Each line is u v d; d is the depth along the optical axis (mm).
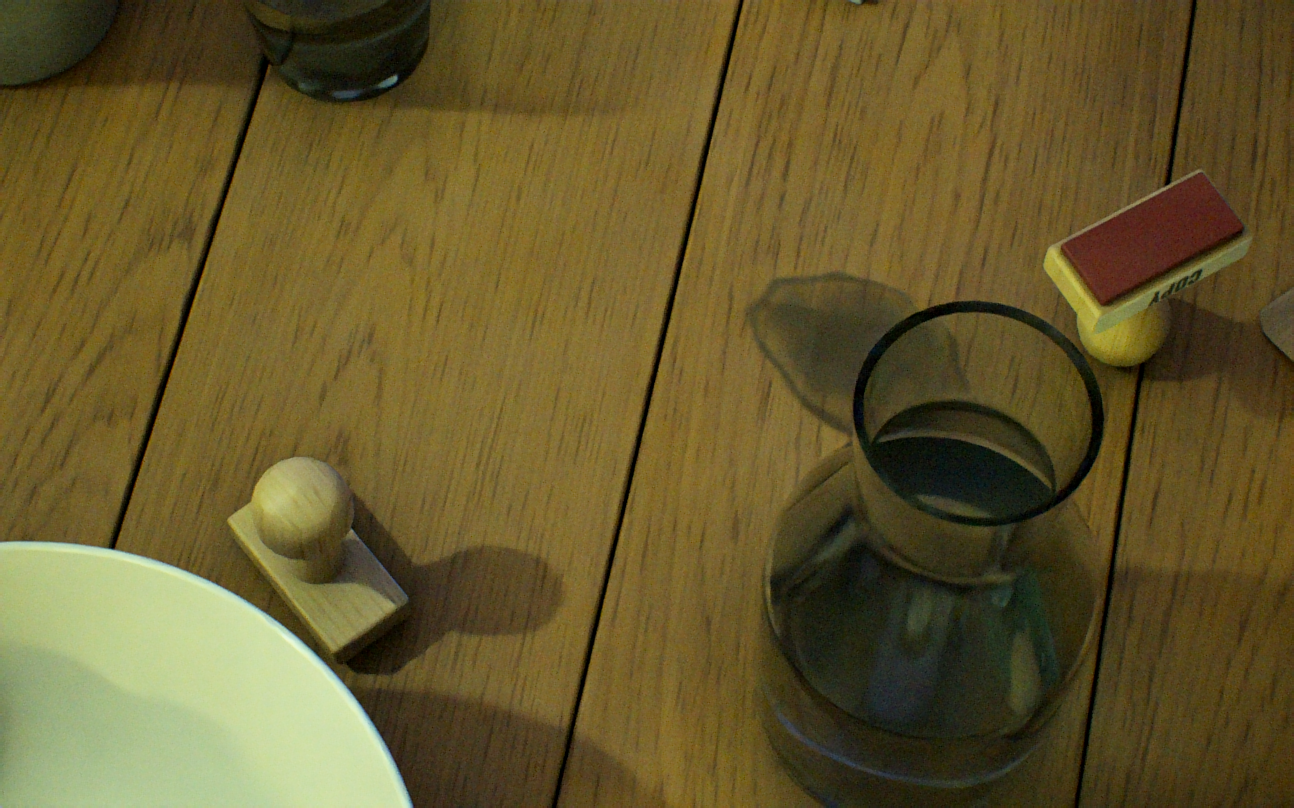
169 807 824
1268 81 962
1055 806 848
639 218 939
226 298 926
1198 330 920
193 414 907
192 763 820
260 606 878
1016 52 968
